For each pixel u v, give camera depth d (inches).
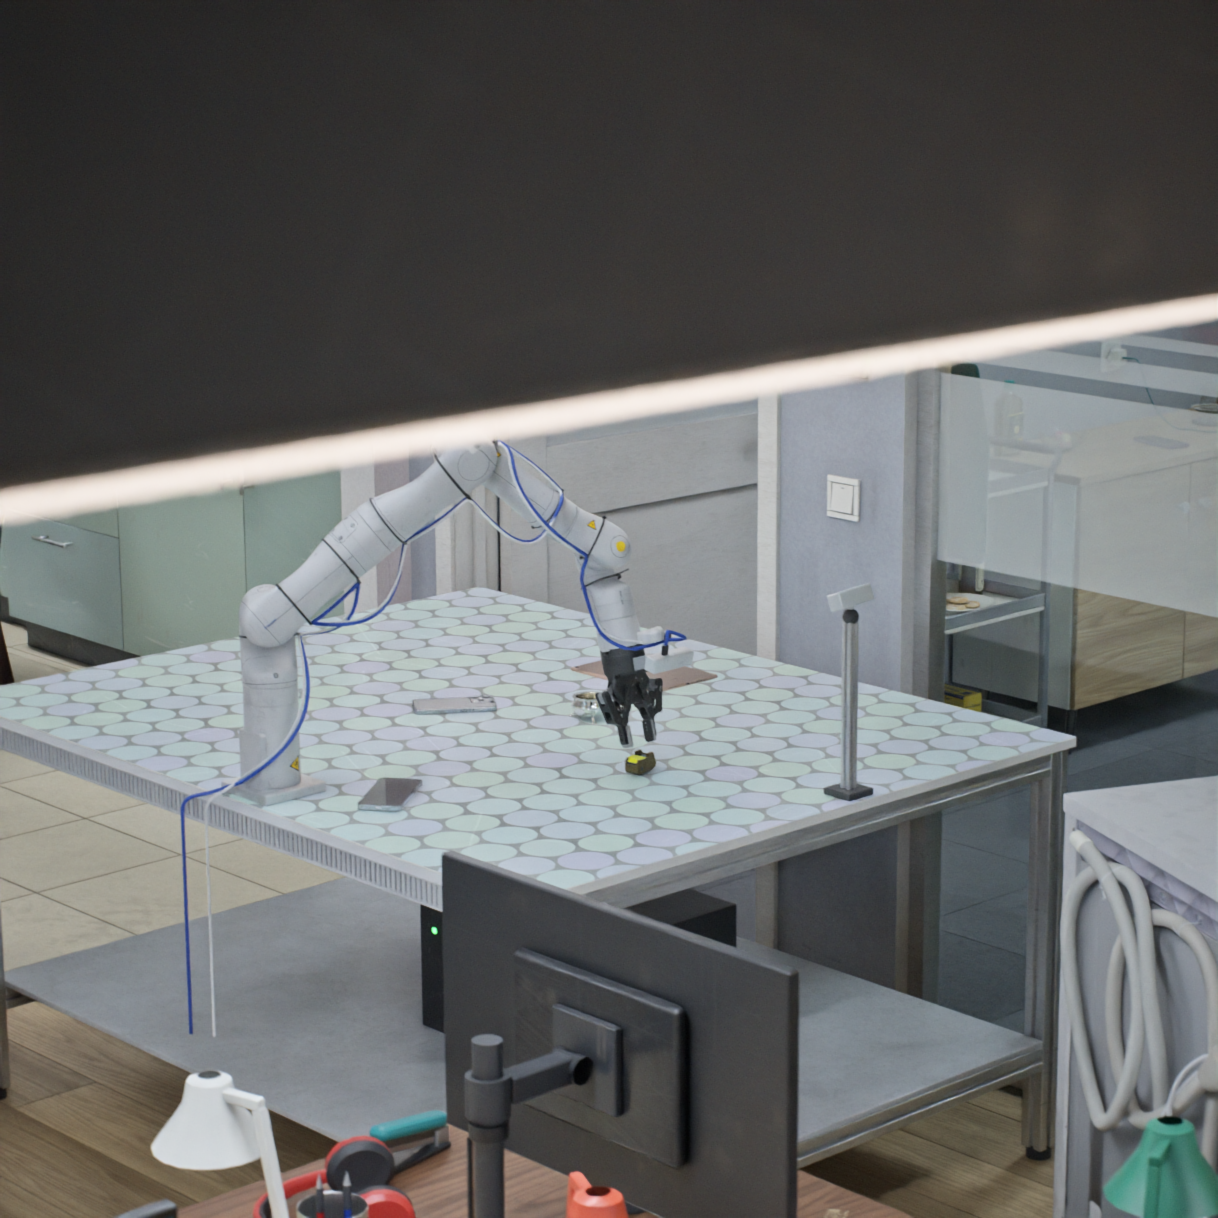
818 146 17.56
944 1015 229.04
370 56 15.32
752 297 17.41
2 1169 226.10
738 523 296.98
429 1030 226.69
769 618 248.46
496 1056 127.13
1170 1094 181.28
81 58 14.21
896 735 220.63
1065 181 19.08
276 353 15.24
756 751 216.92
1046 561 315.35
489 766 213.73
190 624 345.07
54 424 14.44
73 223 14.33
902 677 240.01
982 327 18.80
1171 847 185.13
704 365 17.24
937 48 18.10
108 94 14.34
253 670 205.11
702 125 16.92
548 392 16.50
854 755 206.16
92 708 228.71
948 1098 218.05
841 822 205.19
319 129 15.18
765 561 247.72
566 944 132.97
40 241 14.22
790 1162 125.24
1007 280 18.87
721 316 17.27
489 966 137.07
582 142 16.36
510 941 135.71
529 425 277.24
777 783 209.49
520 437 276.80
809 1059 220.88
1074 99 19.01
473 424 16.54
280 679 204.95
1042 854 221.23
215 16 14.66
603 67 16.37
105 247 14.47
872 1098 213.95
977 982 262.22
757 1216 127.00
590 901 131.74
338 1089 216.01
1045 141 18.89
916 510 237.67
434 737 220.77
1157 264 19.84
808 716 225.57
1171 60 19.58
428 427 16.33
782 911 253.64
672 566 292.35
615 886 191.98
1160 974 186.34
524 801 205.84
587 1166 134.42
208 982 236.53
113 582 354.88
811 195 17.59
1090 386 343.42
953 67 18.22
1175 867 183.24
